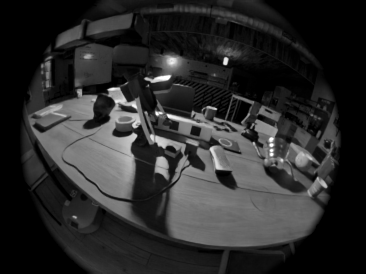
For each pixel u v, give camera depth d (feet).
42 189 1.731
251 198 0.899
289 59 5.563
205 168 1.227
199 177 1.095
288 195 0.902
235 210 0.783
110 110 1.872
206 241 0.552
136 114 2.346
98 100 1.649
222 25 6.180
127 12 4.584
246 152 1.699
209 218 0.716
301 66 5.252
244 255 0.895
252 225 0.642
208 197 0.893
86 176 0.774
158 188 0.902
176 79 14.073
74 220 1.409
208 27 6.606
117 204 0.679
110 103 1.819
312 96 5.911
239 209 0.792
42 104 3.025
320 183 0.683
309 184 1.055
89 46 4.246
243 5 3.294
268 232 0.556
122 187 0.823
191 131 1.742
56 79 11.329
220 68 19.308
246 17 3.536
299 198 0.832
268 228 0.590
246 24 4.030
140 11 4.554
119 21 0.338
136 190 0.835
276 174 1.265
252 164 1.420
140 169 1.049
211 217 0.724
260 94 17.057
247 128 2.197
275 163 1.178
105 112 1.767
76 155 0.954
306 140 5.769
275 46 5.547
